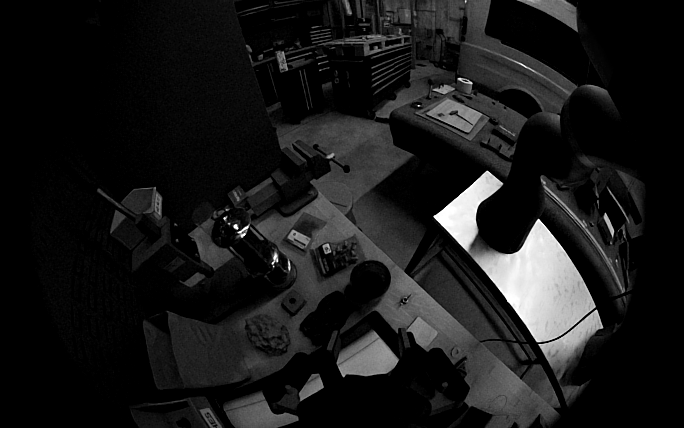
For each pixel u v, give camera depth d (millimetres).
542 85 1121
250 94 443
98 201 213
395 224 1537
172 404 78
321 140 2417
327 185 1353
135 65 190
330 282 404
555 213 513
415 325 316
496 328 848
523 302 349
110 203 169
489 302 901
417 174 1782
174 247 224
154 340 172
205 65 318
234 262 431
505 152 764
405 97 3053
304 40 3176
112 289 168
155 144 337
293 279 411
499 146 822
